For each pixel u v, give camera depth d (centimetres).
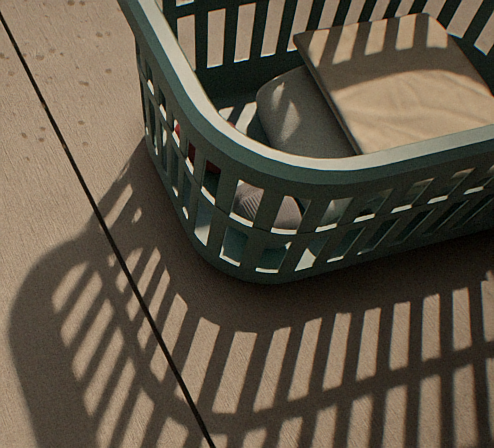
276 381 70.8
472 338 73.9
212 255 73.6
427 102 77.3
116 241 78.5
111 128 86.8
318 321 74.3
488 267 78.4
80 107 88.3
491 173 73.8
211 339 72.9
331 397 70.1
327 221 77.0
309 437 68.0
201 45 83.2
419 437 68.4
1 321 73.2
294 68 90.7
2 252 77.3
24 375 70.3
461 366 72.3
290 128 81.6
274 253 77.8
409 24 83.9
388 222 80.4
